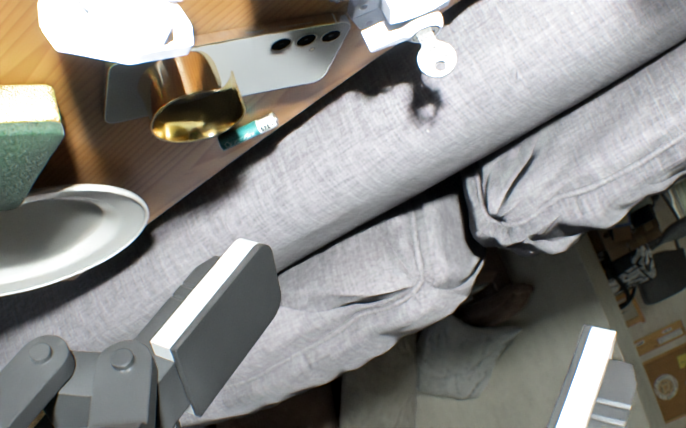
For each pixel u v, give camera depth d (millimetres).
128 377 151
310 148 620
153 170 581
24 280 642
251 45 453
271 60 479
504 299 3571
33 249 611
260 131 564
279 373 797
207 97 489
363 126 592
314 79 525
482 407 3978
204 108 486
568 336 3724
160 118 465
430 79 558
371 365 3243
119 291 753
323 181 619
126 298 749
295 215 643
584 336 149
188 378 163
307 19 460
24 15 354
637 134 576
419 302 712
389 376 3328
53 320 818
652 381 6030
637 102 579
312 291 751
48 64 401
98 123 484
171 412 163
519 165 646
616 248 4015
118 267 752
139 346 158
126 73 428
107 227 618
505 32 524
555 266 3774
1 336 887
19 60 386
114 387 150
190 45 358
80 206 570
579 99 584
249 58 467
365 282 724
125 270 746
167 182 612
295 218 645
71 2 331
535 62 523
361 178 609
